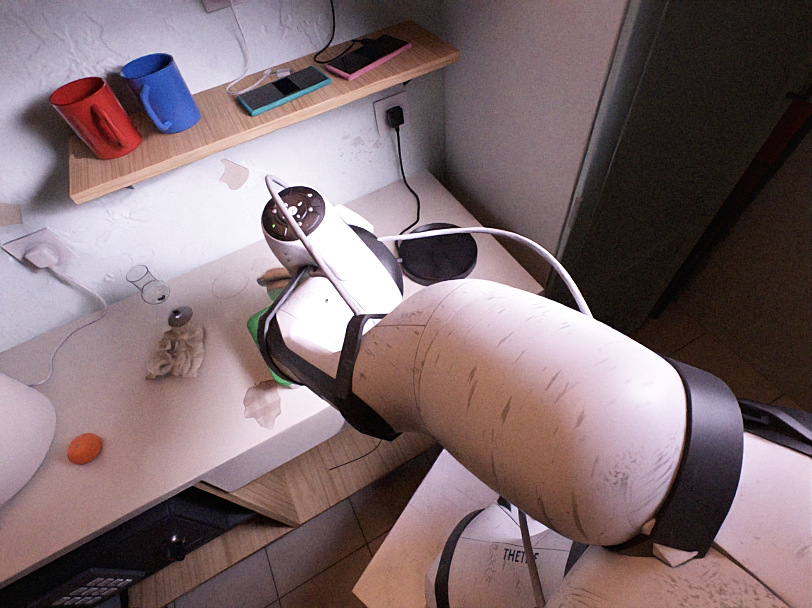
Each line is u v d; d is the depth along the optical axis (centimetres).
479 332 21.0
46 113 66.9
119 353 87.5
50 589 78.7
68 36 61.9
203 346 86.2
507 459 17.7
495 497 80.4
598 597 16.9
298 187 43.9
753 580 15.0
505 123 82.4
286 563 130.3
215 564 120.1
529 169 82.1
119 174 61.5
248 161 88.5
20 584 76.5
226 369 82.3
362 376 28.2
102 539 79.6
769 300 134.5
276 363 42.5
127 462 73.2
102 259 88.2
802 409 140.5
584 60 59.2
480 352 20.1
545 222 85.2
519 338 19.4
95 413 79.7
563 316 20.2
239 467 78.1
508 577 37.3
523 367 18.2
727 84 69.4
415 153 108.6
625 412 15.6
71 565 77.5
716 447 15.9
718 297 150.9
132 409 79.3
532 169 81.2
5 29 58.4
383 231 100.6
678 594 15.5
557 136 70.9
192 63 71.6
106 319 93.6
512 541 39.3
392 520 134.2
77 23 61.4
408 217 102.5
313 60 77.2
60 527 67.9
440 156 113.4
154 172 62.9
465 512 79.4
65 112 57.4
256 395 78.2
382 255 45.7
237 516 102.5
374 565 75.9
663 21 52.3
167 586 118.1
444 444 22.6
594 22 55.1
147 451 74.0
